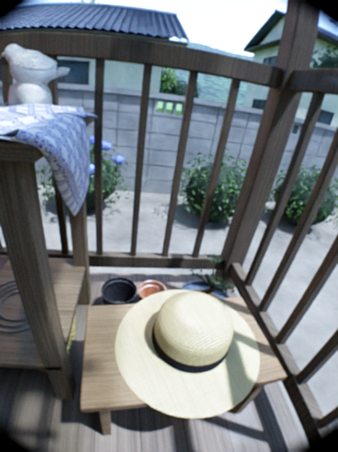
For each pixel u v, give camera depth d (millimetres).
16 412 530
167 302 530
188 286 961
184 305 503
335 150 498
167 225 892
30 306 385
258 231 2595
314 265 2133
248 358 524
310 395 526
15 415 522
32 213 310
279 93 666
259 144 780
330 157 513
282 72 647
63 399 586
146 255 964
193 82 651
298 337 1394
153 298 658
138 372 468
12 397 563
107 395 424
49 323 412
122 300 929
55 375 512
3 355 488
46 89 492
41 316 401
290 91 662
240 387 463
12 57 424
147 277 1078
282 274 684
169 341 458
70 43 557
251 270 846
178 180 803
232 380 471
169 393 436
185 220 2601
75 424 540
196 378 461
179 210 2811
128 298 911
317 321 1523
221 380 466
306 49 601
